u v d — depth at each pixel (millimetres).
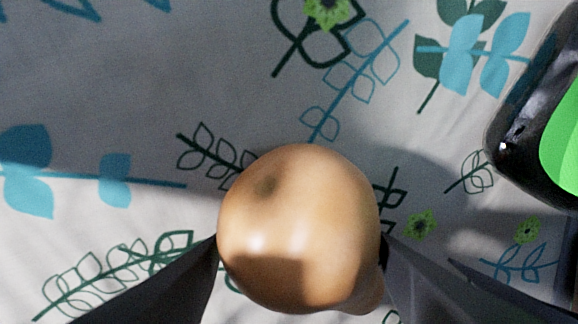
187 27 117
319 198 92
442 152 165
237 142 137
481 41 147
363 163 156
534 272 223
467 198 181
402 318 99
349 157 153
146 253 146
